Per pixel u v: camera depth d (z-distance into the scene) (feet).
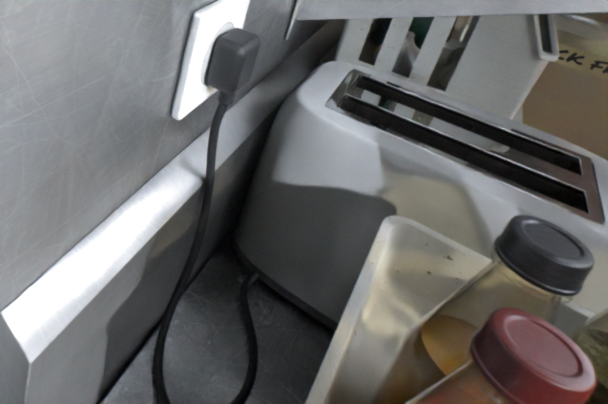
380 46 1.952
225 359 1.400
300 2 1.785
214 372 1.365
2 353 0.933
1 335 0.920
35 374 0.913
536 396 0.558
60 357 0.980
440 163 1.278
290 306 1.576
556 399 0.549
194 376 1.349
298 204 1.483
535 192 1.210
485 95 1.678
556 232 0.763
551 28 1.764
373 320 1.161
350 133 1.365
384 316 1.174
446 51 2.212
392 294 1.232
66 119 0.858
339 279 1.446
